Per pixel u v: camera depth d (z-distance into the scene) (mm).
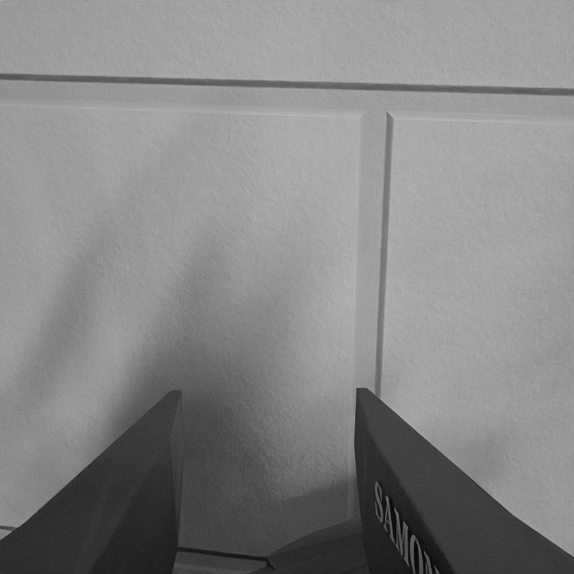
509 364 314
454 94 281
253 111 296
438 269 305
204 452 353
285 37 284
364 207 301
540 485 331
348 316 318
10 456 373
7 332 348
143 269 326
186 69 294
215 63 292
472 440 329
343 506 351
